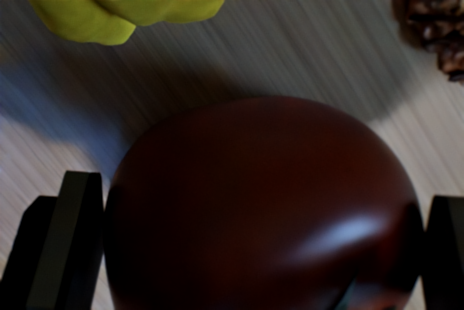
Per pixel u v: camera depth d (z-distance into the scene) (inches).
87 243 6.57
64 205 6.60
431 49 7.46
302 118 6.54
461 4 7.19
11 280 6.23
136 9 5.68
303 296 6.07
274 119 6.52
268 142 6.27
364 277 6.28
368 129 6.80
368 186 6.21
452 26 7.31
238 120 6.54
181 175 6.23
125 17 5.81
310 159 6.18
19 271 6.30
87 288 6.67
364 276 6.28
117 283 6.59
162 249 6.12
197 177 6.17
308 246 5.98
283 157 6.17
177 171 6.27
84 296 6.56
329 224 6.04
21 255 6.42
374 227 6.18
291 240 5.95
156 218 6.21
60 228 6.41
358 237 6.13
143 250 6.25
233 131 6.41
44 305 5.84
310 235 5.99
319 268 6.04
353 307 6.43
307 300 6.11
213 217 5.98
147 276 6.22
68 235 6.35
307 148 6.24
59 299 5.87
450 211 6.37
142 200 6.37
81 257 6.35
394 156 6.70
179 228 6.06
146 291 6.25
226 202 6.00
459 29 7.27
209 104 7.13
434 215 6.58
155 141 6.67
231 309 5.96
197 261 5.96
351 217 6.10
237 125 6.47
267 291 5.94
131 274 6.37
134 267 6.34
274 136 6.32
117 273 6.56
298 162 6.15
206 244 5.95
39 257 6.40
